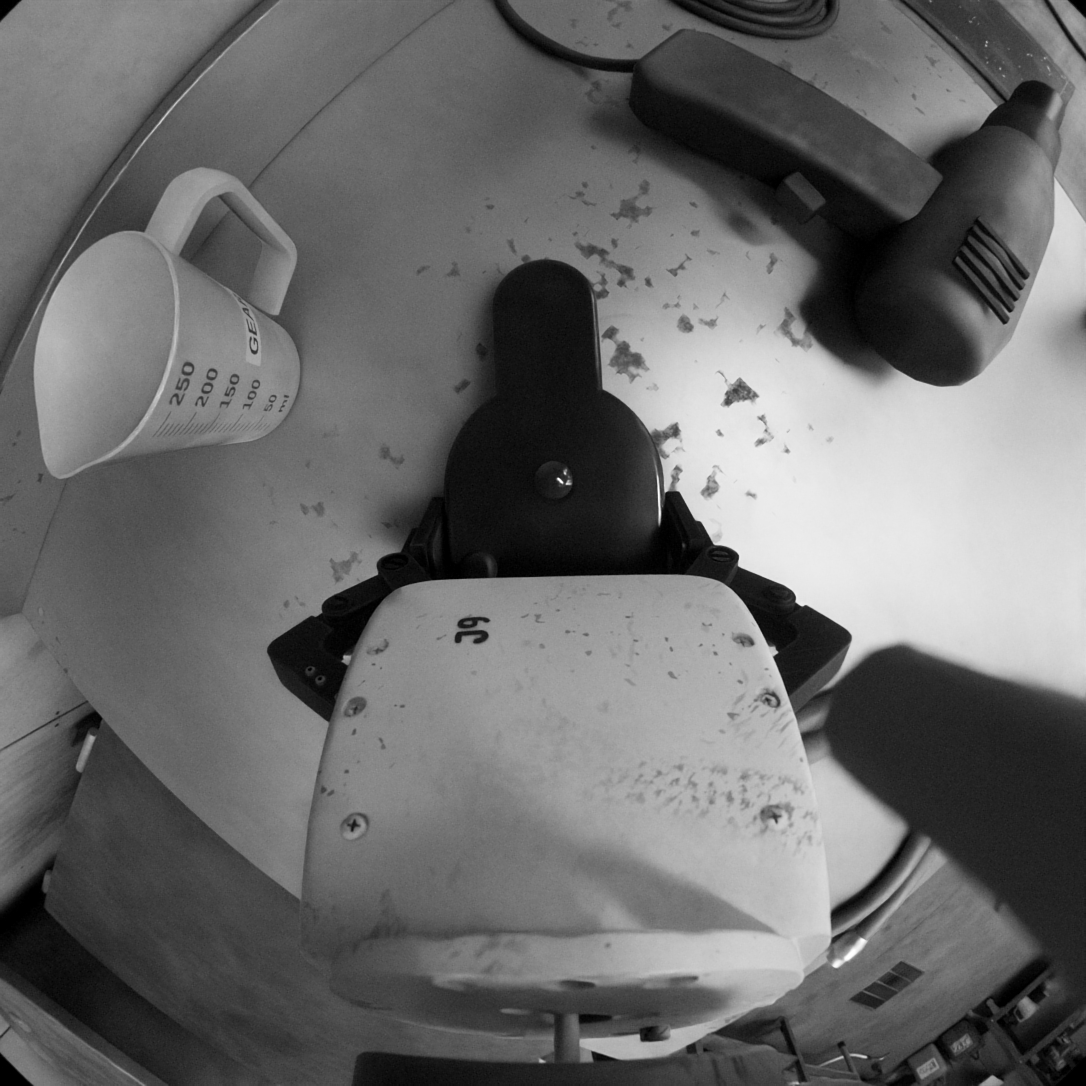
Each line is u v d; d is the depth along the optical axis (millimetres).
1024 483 200
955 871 1207
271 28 121
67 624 225
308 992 320
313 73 159
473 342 200
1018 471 199
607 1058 1303
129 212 142
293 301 198
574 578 133
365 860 64
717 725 85
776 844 64
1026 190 117
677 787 73
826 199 157
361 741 85
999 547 206
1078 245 176
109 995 349
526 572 180
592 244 192
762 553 209
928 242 132
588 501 178
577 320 174
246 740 230
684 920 53
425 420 205
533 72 179
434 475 208
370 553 213
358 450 207
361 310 198
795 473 204
